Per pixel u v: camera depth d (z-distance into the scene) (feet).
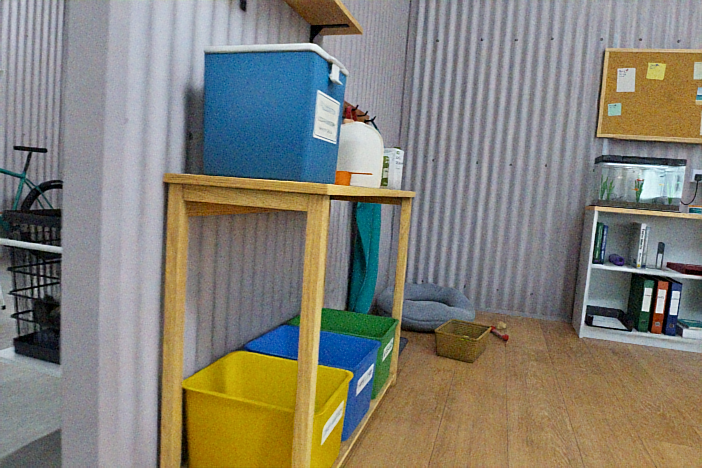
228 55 3.442
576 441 5.272
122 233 3.314
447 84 11.139
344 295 8.467
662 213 8.895
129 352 3.440
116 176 3.130
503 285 11.039
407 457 4.747
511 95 10.707
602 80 10.050
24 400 5.237
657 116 9.780
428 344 8.425
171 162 3.738
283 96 3.342
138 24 3.213
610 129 10.073
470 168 11.087
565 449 5.084
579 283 10.126
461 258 11.288
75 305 3.166
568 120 10.382
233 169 3.517
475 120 10.981
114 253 3.180
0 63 12.500
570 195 10.491
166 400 3.716
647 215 9.951
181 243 3.610
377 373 5.597
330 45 6.669
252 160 3.462
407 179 11.574
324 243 3.304
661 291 9.086
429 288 10.978
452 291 10.676
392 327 5.983
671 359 8.437
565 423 5.702
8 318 7.999
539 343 8.929
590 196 10.400
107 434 3.261
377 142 4.772
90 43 2.986
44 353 4.182
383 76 9.510
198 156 4.009
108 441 3.275
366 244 8.141
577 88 10.330
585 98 10.261
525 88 10.616
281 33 5.261
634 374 7.552
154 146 3.514
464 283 11.359
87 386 3.184
